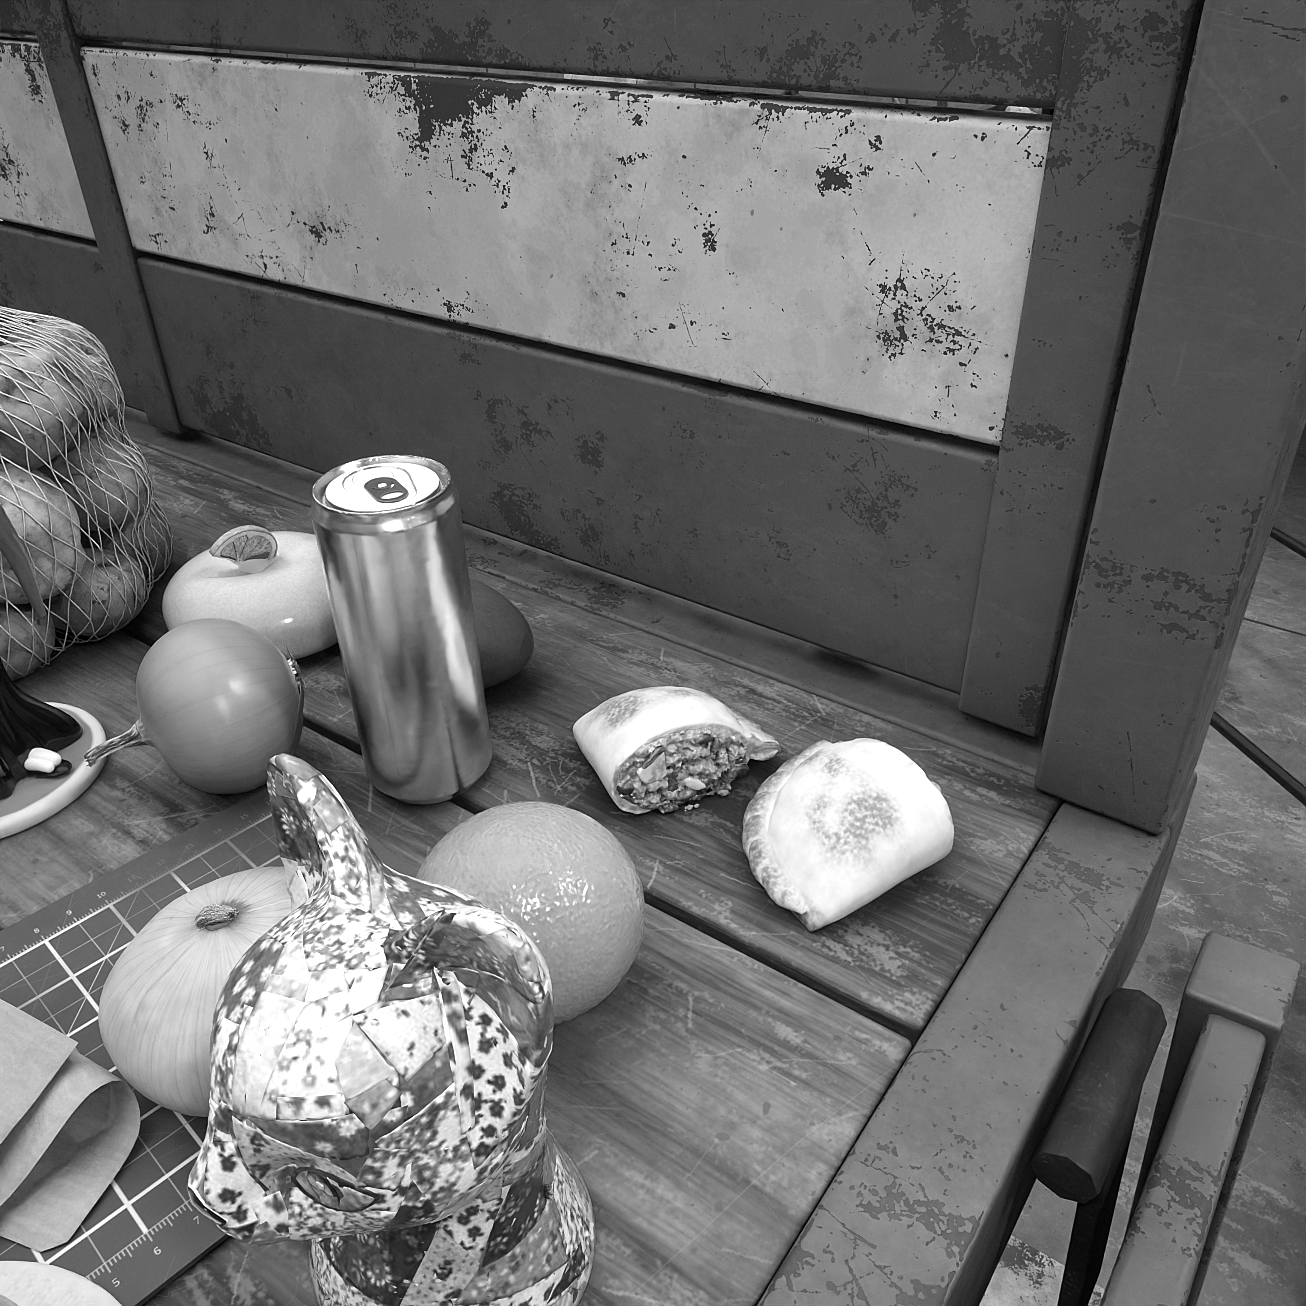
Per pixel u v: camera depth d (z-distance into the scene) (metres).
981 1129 0.364
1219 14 0.328
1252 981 0.444
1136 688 0.445
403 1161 0.248
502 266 0.579
